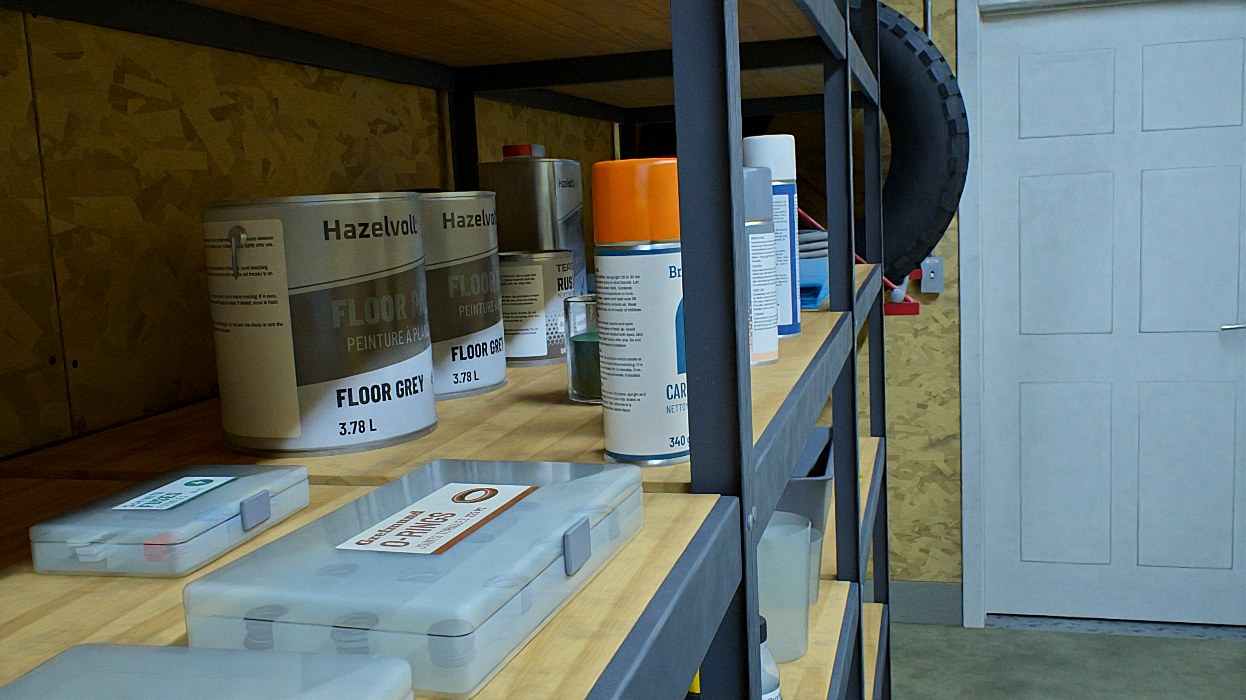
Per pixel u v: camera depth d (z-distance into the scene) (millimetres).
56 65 971
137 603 524
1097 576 3750
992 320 3725
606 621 472
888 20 2632
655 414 732
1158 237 3551
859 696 1682
